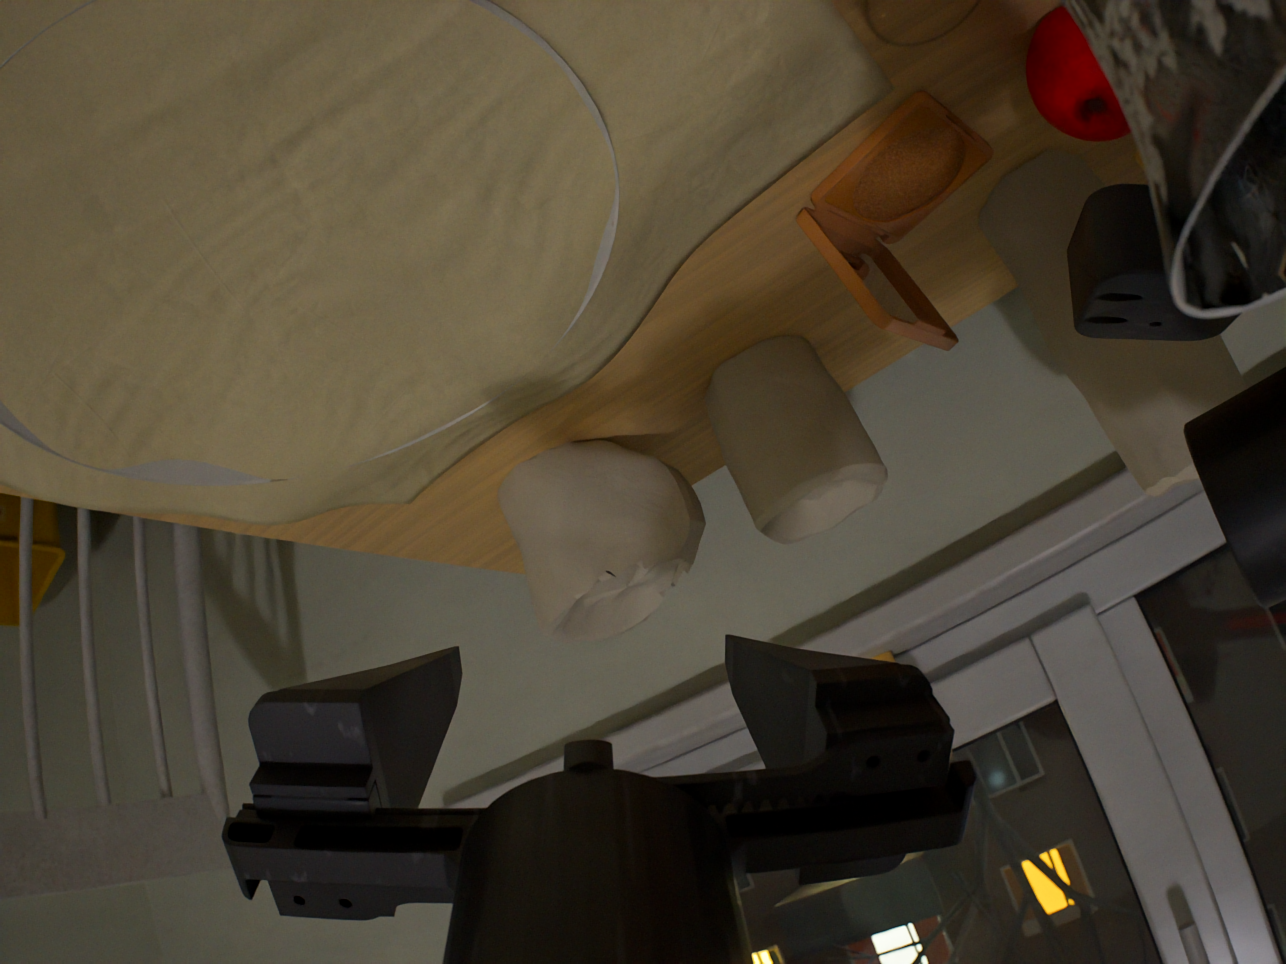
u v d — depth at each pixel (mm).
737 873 160
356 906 167
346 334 301
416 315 307
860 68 291
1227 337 512
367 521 481
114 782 1221
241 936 998
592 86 236
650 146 271
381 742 179
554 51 217
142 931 1116
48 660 1216
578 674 760
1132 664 617
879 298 357
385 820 166
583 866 122
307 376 313
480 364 347
